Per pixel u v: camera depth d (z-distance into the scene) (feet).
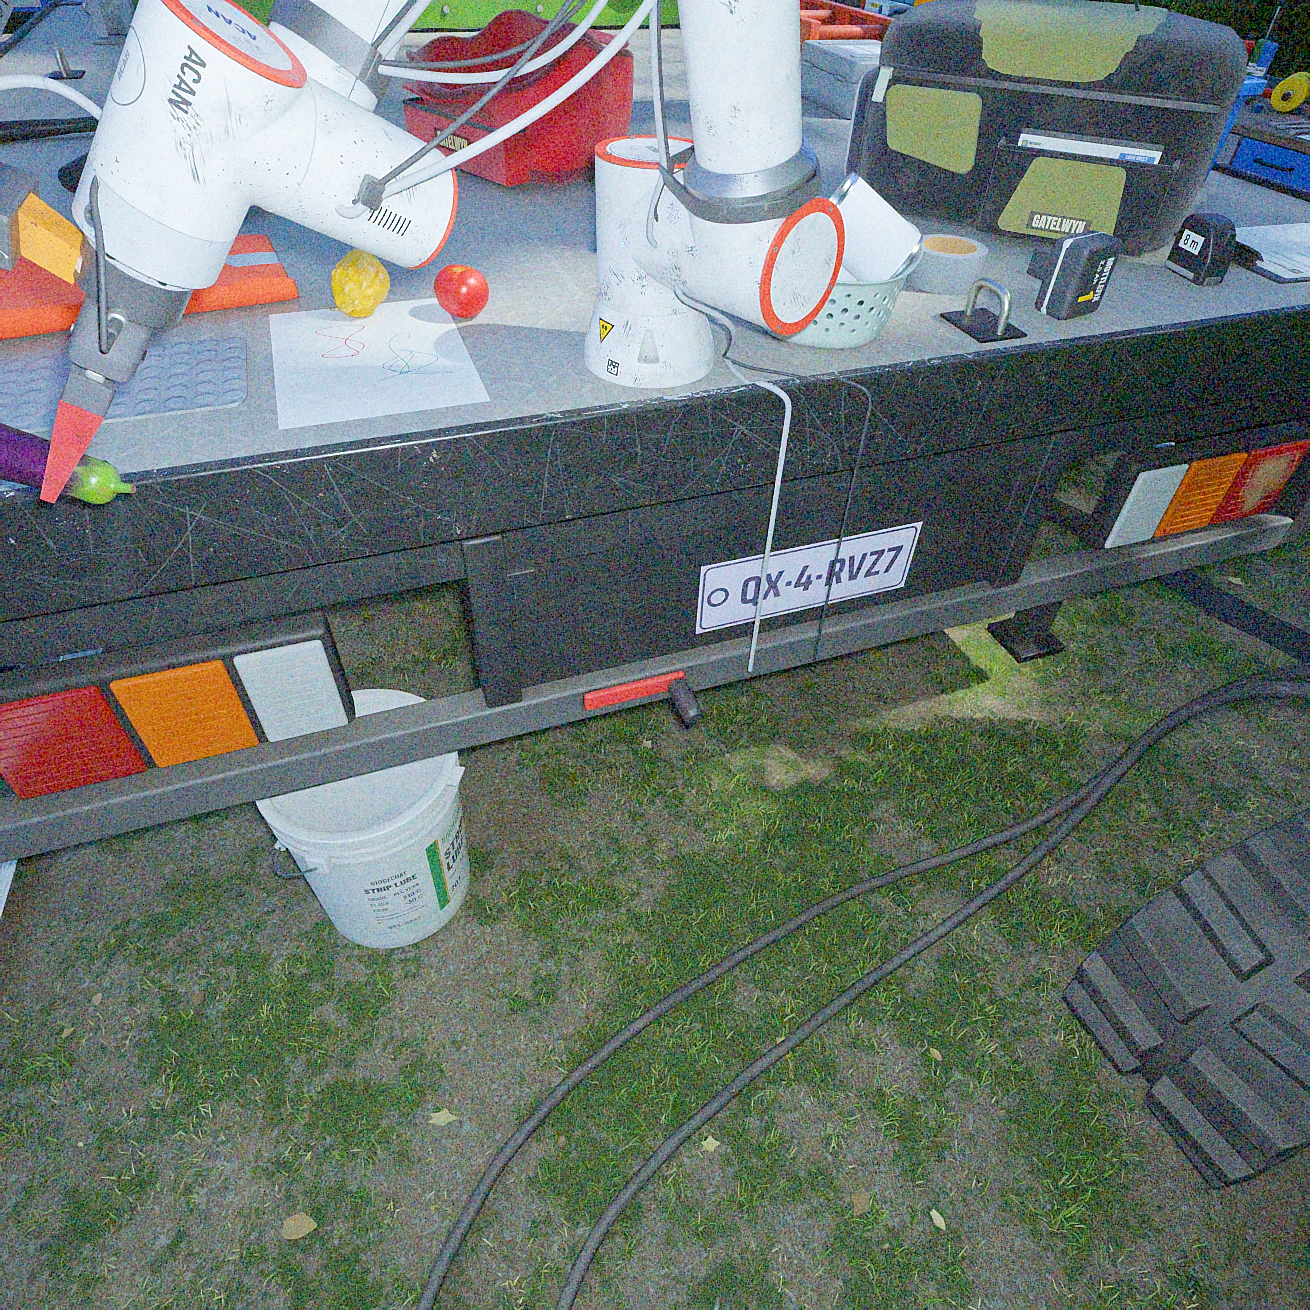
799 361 3.188
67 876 5.076
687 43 2.087
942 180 4.318
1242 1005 3.472
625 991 4.665
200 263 1.633
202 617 3.033
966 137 4.141
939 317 3.545
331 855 4.013
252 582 3.011
